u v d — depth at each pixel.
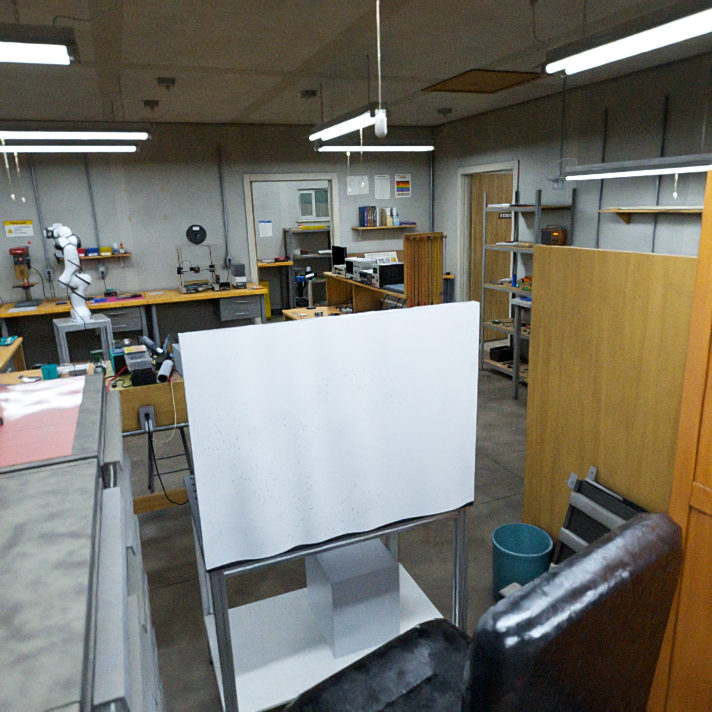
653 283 1.881
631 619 1.018
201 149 6.113
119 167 5.858
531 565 2.410
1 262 5.653
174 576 2.830
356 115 3.649
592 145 4.773
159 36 2.996
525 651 0.816
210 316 6.539
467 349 1.714
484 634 0.839
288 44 3.233
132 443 4.469
